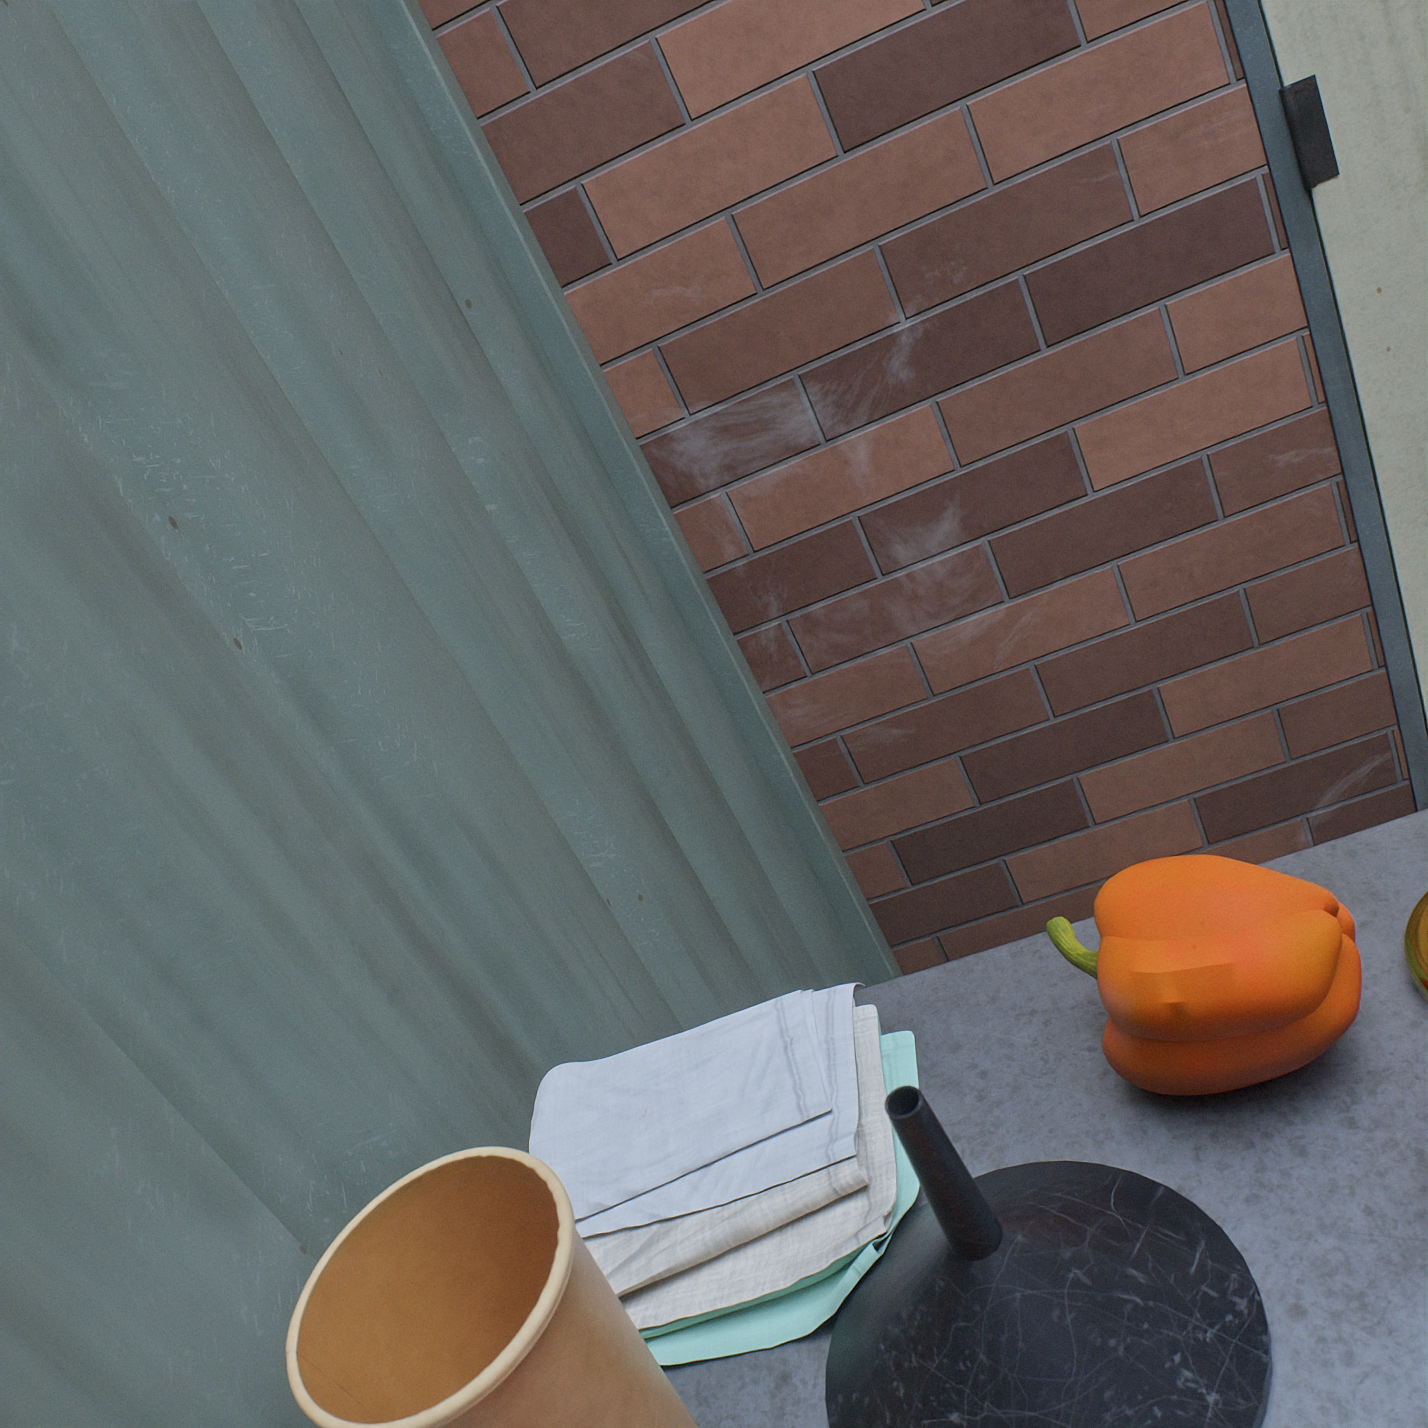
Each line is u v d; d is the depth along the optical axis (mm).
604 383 1359
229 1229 447
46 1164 384
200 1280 425
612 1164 546
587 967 827
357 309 866
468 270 1144
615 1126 564
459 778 750
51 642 470
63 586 487
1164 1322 376
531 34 1215
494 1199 409
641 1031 875
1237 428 1394
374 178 995
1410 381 1361
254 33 871
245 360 690
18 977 401
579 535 1171
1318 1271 399
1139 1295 379
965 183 1275
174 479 611
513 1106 670
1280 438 1399
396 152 1091
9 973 398
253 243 754
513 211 1253
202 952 503
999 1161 483
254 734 571
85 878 475
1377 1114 433
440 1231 413
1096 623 1515
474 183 1226
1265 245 1298
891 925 1751
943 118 1246
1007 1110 500
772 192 1283
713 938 1109
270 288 764
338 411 799
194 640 554
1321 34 1193
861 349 1359
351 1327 393
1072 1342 368
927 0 1194
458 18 1209
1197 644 1527
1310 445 1402
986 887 1714
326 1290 389
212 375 651
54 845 467
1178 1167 450
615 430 1345
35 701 454
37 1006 404
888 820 1663
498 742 823
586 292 1335
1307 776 1617
